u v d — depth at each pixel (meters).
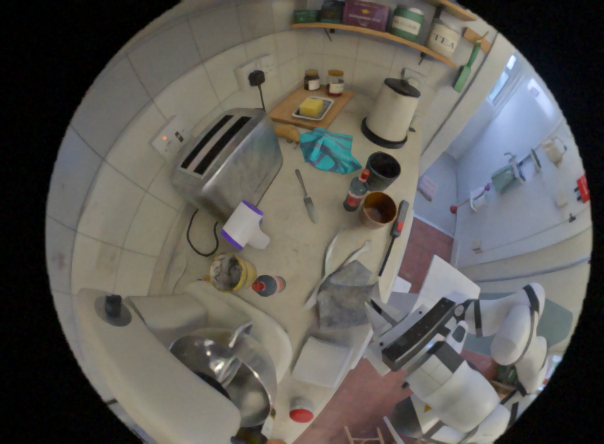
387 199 0.359
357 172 0.467
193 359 0.216
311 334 0.352
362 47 0.359
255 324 0.322
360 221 0.394
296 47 0.378
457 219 1.400
